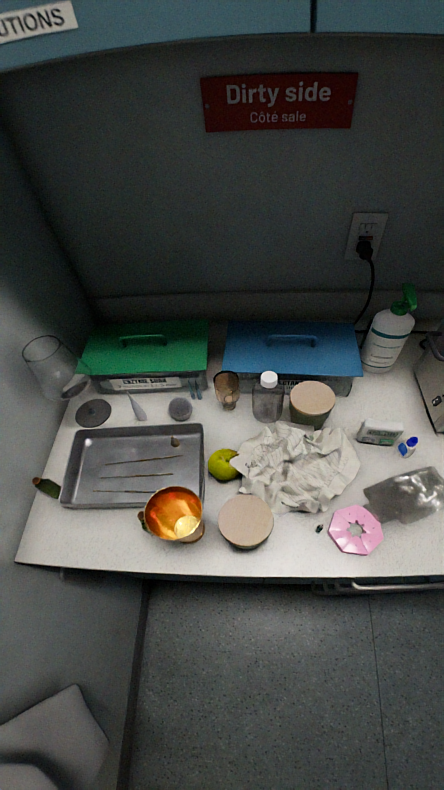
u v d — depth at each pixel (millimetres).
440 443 643
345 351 676
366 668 1087
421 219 634
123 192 613
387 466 623
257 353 686
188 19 209
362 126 498
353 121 493
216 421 706
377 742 949
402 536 546
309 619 1199
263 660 1128
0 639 501
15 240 563
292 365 662
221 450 598
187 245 715
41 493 632
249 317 880
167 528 536
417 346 798
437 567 512
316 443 640
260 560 541
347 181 582
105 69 435
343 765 918
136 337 695
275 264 751
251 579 955
